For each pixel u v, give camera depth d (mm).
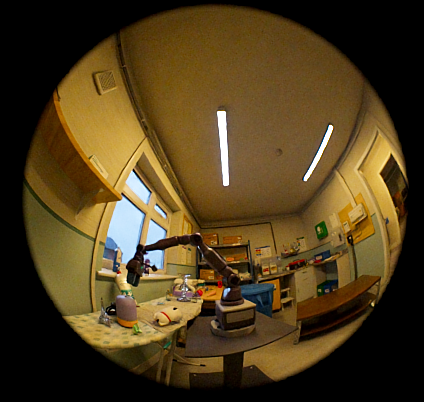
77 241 276
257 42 325
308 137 1159
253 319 350
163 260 1431
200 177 1845
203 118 1075
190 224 2355
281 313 1327
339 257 1106
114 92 409
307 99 734
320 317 502
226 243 2597
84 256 294
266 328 305
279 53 376
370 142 467
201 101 913
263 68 576
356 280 461
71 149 163
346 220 1261
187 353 150
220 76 695
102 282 345
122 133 641
